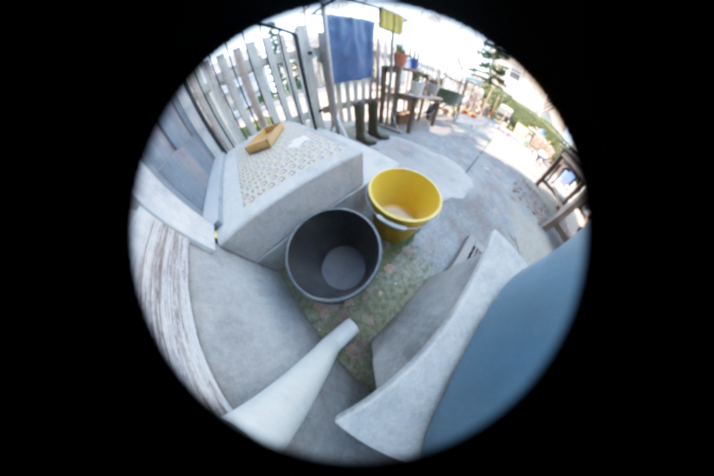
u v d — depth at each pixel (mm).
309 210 473
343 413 100
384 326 473
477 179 914
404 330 296
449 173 929
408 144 1159
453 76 1516
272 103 730
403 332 290
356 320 489
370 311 505
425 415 83
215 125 523
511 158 1287
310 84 820
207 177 405
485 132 1789
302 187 382
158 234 85
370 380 365
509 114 2467
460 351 130
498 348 72
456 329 148
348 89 1026
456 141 1296
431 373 121
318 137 529
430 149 1128
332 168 412
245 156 526
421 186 547
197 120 317
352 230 514
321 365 195
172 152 171
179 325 66
